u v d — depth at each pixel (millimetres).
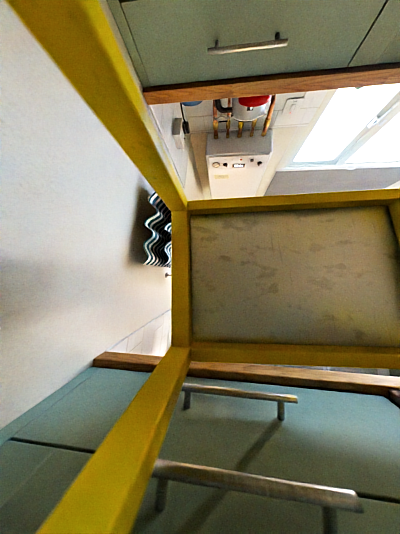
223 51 384
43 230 246
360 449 195
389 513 142
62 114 264
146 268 589
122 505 79
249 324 276
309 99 871
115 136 139
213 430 213
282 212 308
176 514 138
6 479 157
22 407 232
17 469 165
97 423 218
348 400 274
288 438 206
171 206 280
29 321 235
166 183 211
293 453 188
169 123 705
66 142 273
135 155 161
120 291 444
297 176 1520
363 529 133
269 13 345
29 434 200
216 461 178
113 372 330
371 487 160
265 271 290
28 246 228
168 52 411
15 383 222
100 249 363
